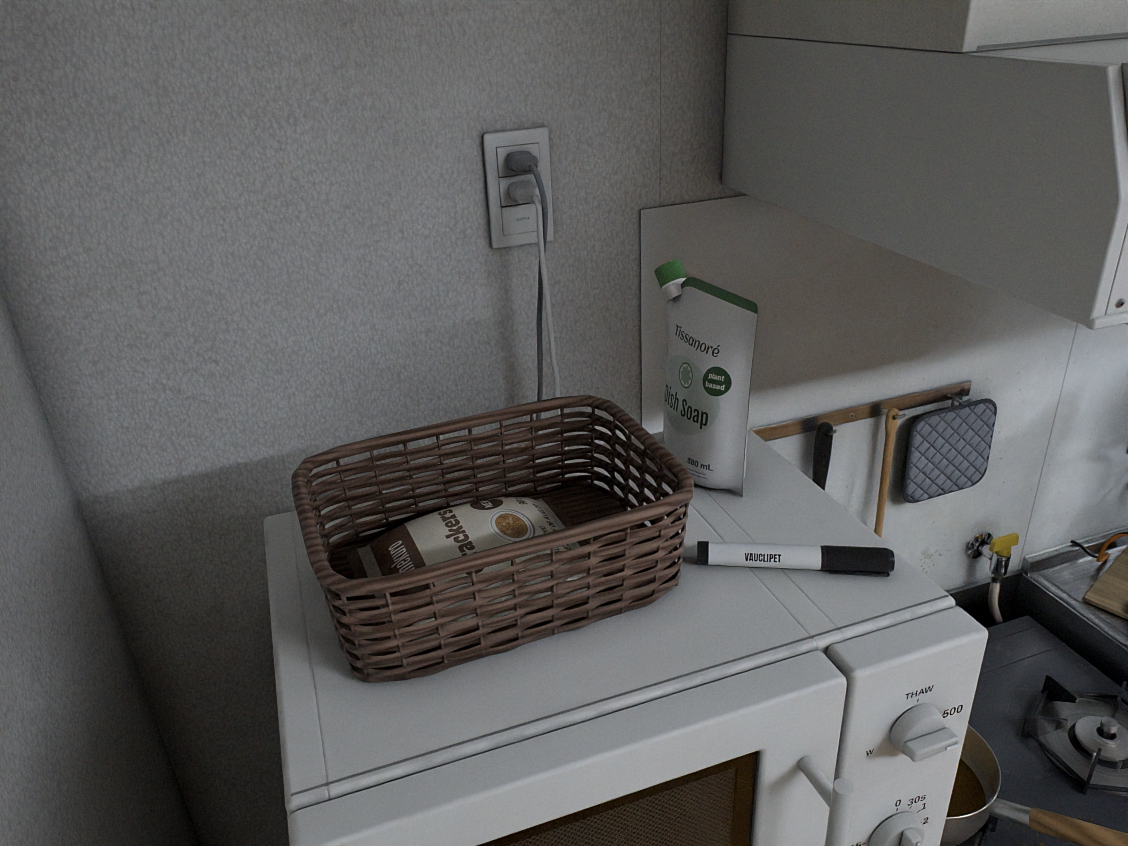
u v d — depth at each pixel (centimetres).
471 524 61.0
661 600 59.3
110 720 85.9
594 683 52.7
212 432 91.6
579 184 93.6
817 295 110.1
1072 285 57.5
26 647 67.9
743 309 63.5
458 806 45.9
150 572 95.9
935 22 64.2
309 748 49.2
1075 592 143.7
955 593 144.1
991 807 101.3
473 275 93.9
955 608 57.4
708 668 53.3
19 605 68.2
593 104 90.4
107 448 88.6
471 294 94.8
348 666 55.0
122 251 81.4
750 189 93.1
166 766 104.7
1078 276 56.9
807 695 51.8
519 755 48.3
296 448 95.5
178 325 85.9
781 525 66.5
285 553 66.3
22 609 68.7
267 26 77.6
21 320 81.0
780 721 52.0
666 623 57.2
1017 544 137.5
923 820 62.5
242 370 89.9
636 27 88.6
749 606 58.3
